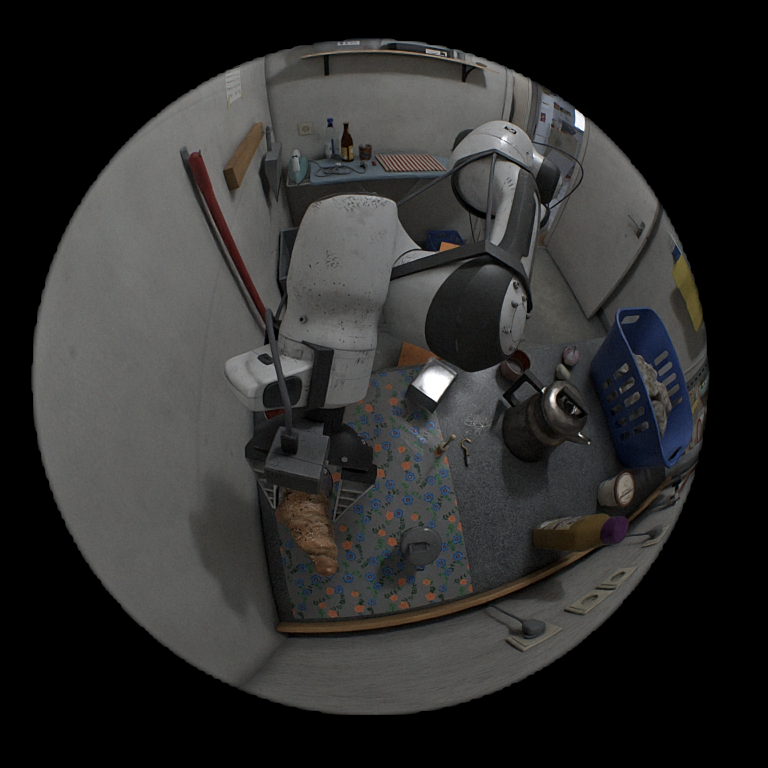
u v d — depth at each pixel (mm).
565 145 2949
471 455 636
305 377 217
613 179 1067
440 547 462
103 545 137
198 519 342
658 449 411
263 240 971
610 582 289
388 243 217
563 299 2003
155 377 312
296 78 825
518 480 605
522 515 568
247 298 753
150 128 174
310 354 222
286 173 1429
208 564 322
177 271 380
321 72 817
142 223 265
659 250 1012
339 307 215
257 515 572
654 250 1074
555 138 2871
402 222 1940
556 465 614
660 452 397
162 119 192
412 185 1497
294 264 216
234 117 541
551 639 227
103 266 199
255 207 864
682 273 724
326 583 515
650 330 611
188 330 416
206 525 358
